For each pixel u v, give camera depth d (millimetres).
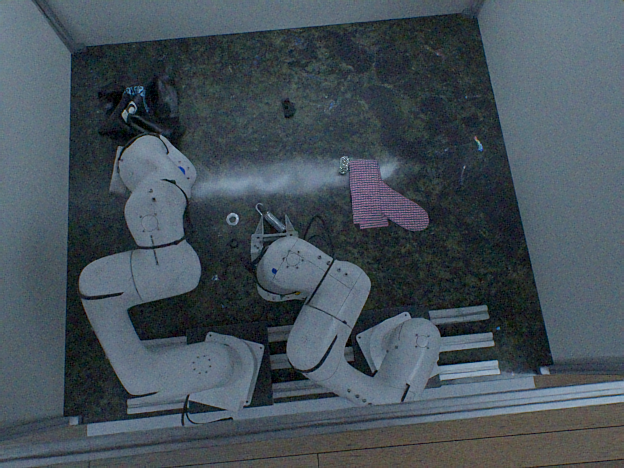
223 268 1177
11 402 911
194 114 1280
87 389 1108
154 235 685
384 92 1295
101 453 464
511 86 1190
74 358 1125
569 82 951
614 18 810
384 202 1207
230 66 1316
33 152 1078
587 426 1907
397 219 1199
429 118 1276
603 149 869
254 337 1100
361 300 726
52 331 1082
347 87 1299
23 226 1009
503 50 1214
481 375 1085
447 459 1878
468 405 479
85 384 1111
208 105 1287
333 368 705
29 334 992
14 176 994
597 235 910
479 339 1109
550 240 1079
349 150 1254
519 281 1168
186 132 1267
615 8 805
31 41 1119
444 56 1322
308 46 1331
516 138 1191
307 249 723
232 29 1326
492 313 1149
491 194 1223
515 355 1125
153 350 1100
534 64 1074
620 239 848
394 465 1873
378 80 1304
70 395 1105
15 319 949
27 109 1071
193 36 1337
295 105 1286
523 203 1187
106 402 1101
